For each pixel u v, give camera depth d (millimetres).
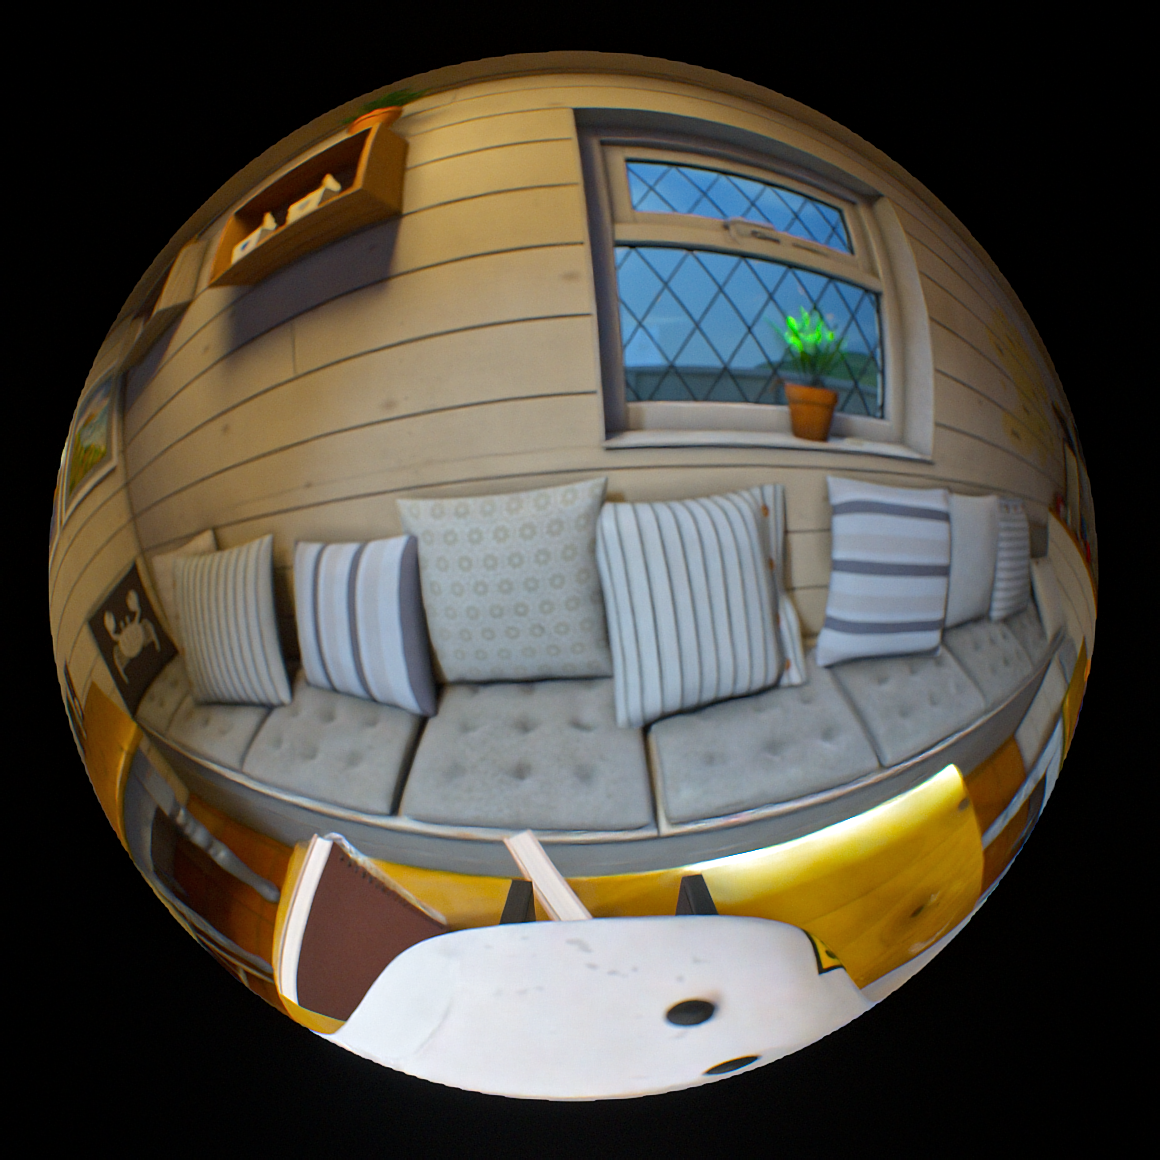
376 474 777
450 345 656
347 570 742
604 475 783
